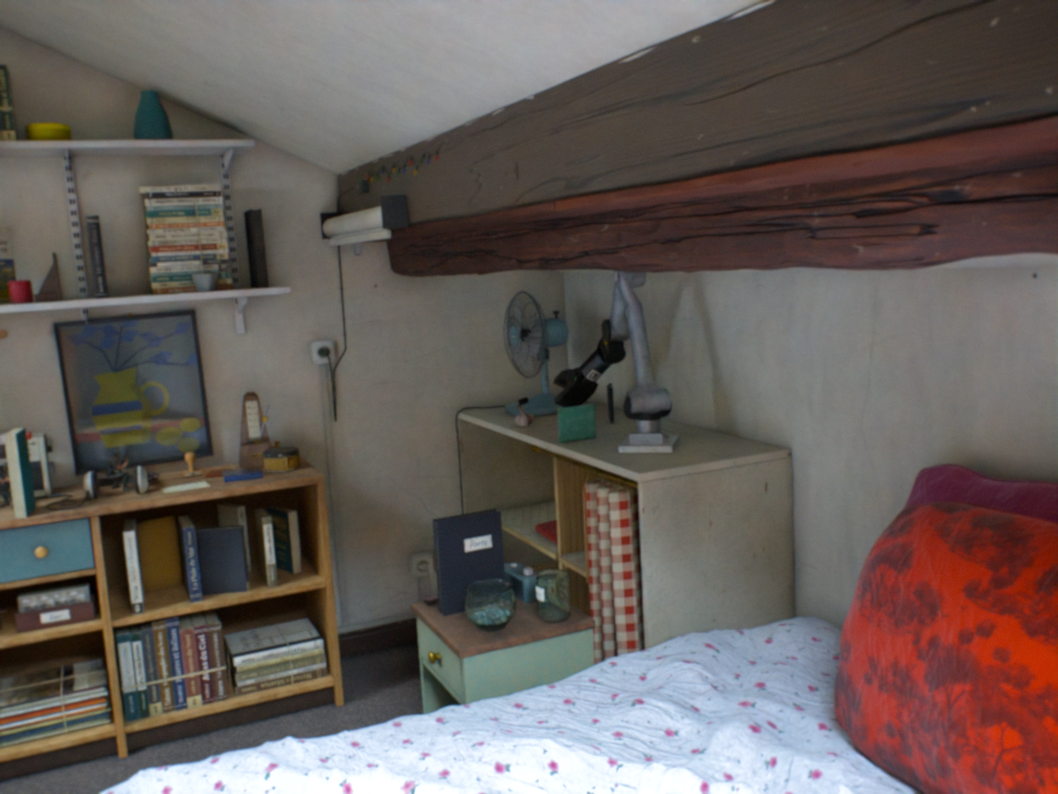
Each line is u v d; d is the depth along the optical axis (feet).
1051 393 5.947
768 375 8.403
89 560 8.754
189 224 9.496
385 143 8.437
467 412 11.168
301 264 10.453
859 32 3.538
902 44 3.364
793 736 6.141
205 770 6.031
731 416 8.954
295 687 9.703
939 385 6.724
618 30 4.718
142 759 9.010
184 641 9.280
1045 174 3.506
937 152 3.281
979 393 6.429
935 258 4.041
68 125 8.979
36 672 9.453
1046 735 4.503
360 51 6.304
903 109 3.390
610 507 7.886
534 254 7.462
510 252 7.880
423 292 11.036
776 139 4.015
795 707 6.454
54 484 9.695
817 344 7.798
